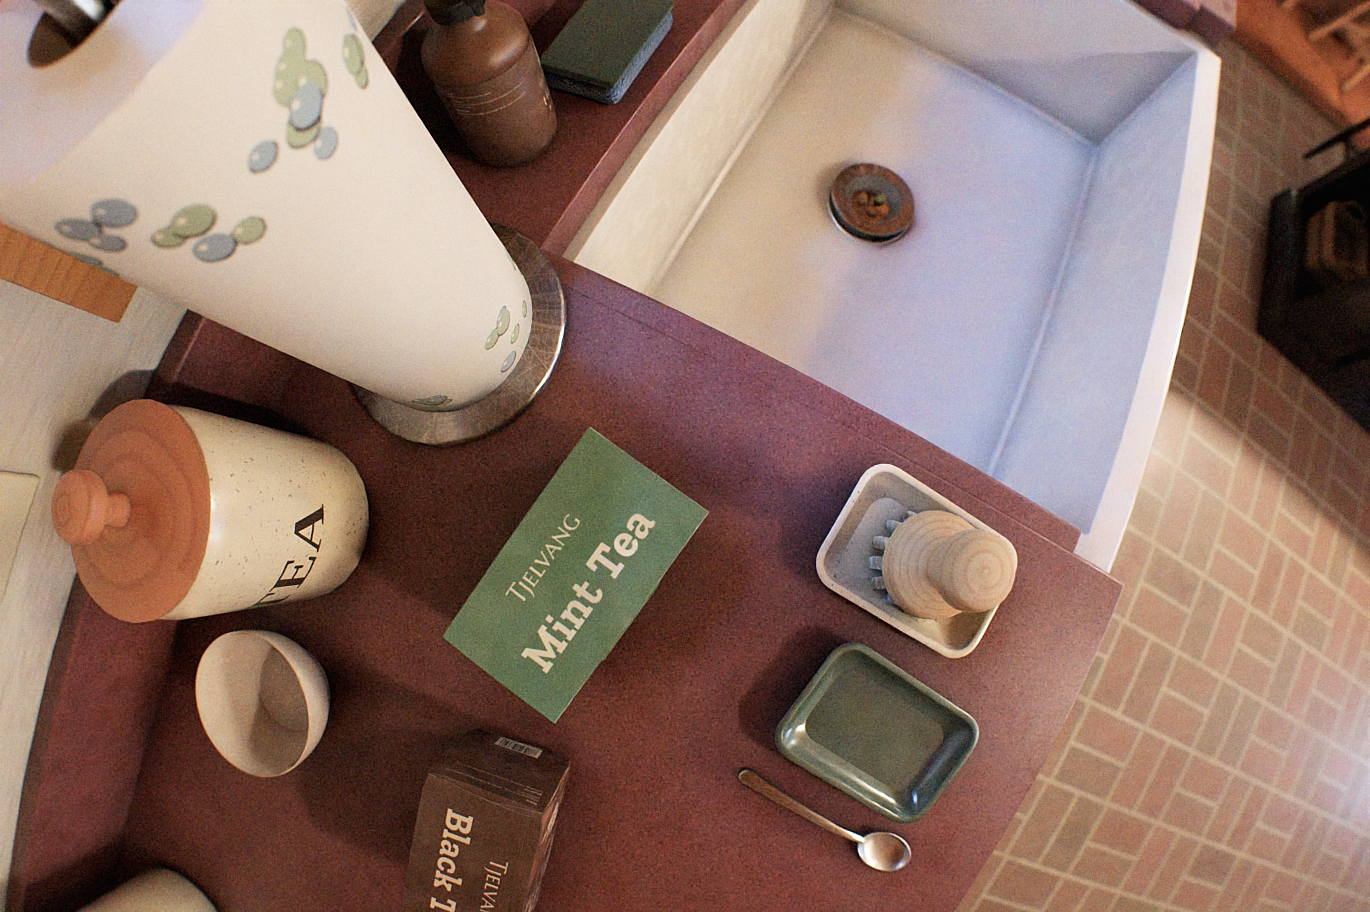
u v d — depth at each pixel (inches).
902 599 12.31
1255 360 52.89
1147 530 50.52
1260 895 45.72
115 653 11.12
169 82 3.34
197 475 8.18
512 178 15.16
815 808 13.46
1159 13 18.14
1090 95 24.12
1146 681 48.84
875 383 25.18
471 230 9.76
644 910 13.07
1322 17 59.63
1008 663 13.91
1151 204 19.22
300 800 13.17
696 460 14.37
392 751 13.43
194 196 4.36
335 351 8.64
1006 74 26.03
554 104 15.46
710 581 14.06
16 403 7.36
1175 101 19.42
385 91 6.24
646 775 13.51
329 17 4.74
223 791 13.09
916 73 27.17
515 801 10.54
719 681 13.80
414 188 7.43
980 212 26.25
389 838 13.13
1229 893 45.87
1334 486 51.44
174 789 13.02
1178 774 47.70
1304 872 45.93
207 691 11.91
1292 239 50.53
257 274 5.89
